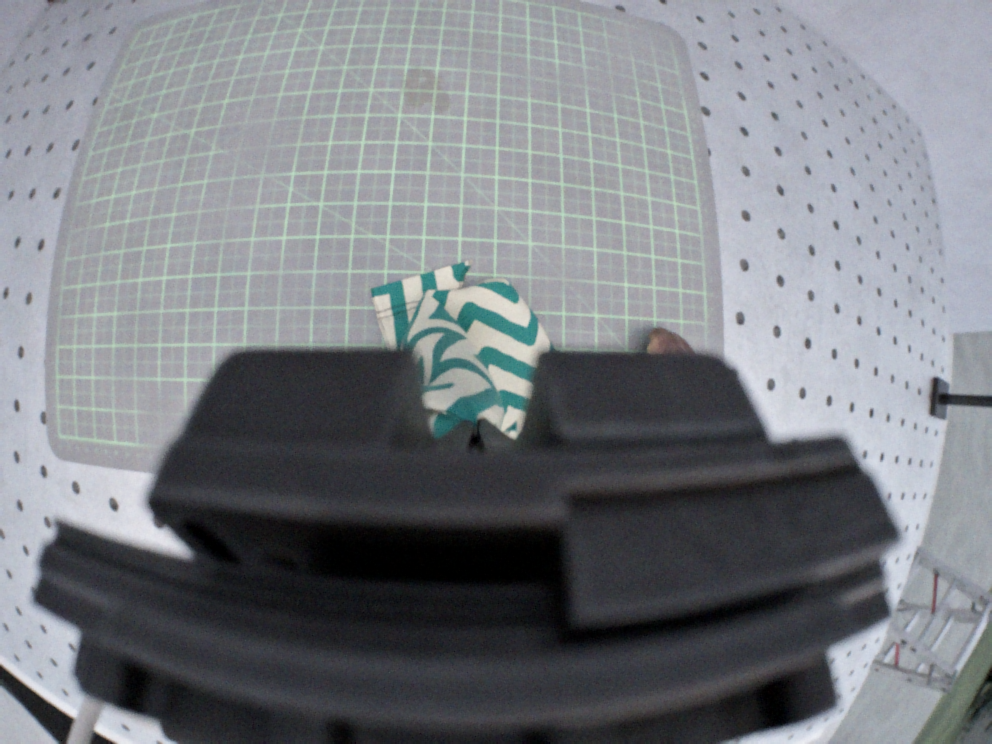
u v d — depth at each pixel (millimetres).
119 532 243
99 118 226
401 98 285
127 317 245
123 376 245
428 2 287
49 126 210
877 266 395
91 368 237
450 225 294
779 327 355
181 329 256
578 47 313
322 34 270
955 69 350
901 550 424
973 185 596
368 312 284
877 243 397
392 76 283
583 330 313
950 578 1029
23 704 254
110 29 217
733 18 357
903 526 421
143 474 250
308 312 276
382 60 281
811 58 385
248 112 261
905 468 415
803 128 371
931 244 438
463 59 294
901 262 411
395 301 285
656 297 325
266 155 266
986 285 943
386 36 281
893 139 424
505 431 160
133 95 234
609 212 317
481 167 298
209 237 259
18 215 209
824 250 371
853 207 387
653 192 325
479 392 157
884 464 400
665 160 328
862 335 385
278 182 269
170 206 251
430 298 272
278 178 269
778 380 355
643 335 323
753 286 348
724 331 341
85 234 232
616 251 318
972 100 380
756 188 351
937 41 327
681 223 330
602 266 316
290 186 271
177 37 239
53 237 224
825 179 376
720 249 341
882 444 398
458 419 138
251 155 264
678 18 339
